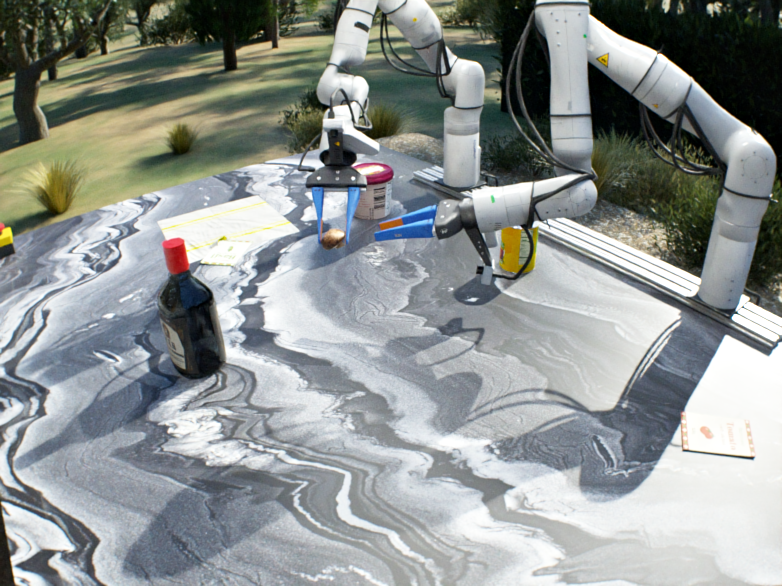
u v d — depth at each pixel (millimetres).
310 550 643
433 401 876
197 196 1625
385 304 1113
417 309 1097
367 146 1109
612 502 692
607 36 941
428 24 1294
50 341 1002
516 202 971
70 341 1004
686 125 945
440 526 675
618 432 803
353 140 1090
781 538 602
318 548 646
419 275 1207
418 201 1550
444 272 1217
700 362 934
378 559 633
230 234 1387
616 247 1276
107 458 754
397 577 611
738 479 700
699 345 976
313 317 1077
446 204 1047
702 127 943
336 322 1062
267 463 765
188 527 662
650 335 1009
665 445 773
